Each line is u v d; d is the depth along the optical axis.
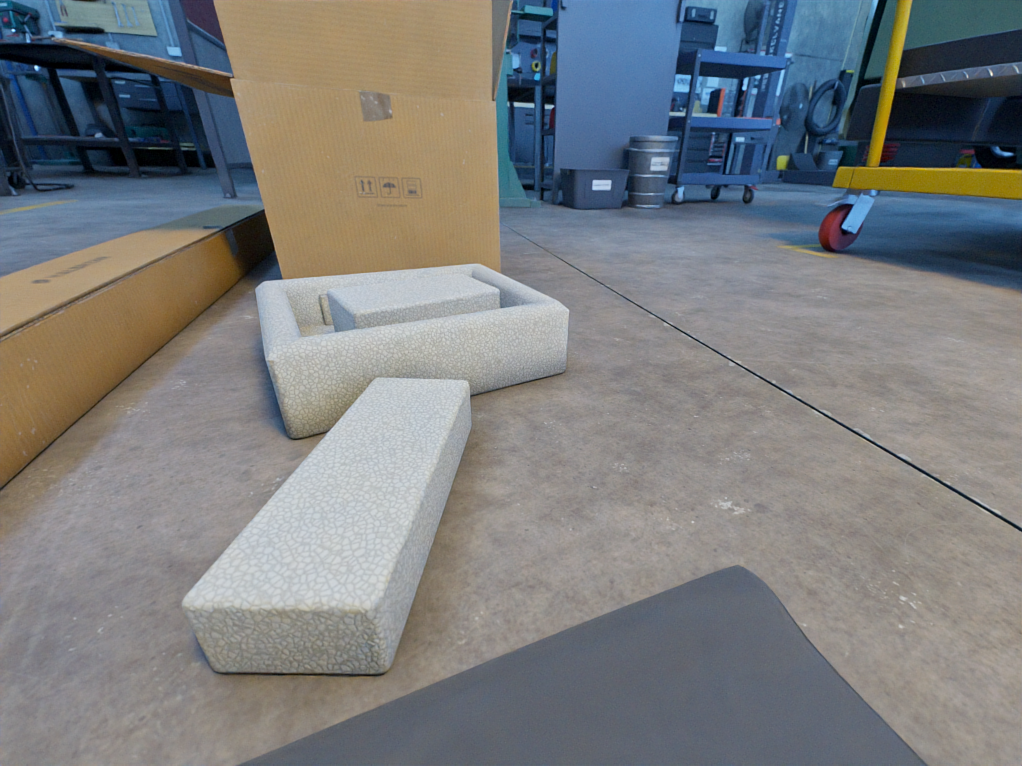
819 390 0.587
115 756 0.221
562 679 0.239
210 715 0.237
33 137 3.500
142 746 0.225
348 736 0.216
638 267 1.256
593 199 2.734
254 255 1.123
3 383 0.398
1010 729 0.241
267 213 0.783
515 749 0.217
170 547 0.334
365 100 0.761
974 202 3.635
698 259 1.376
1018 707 0.251
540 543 0.340
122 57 0.694
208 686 0.250
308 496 0.296
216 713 0.238
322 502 0.291
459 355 0.513
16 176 2.637
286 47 0.698
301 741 0.218
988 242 1.758
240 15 0.664
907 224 2.245
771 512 0.379
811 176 6.308
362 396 0.418
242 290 0.934
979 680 0.263
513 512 0.369
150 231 0.884
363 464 0.326
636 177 2.820
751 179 3.213
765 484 0.412
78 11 5.021
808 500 0.394
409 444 0.350
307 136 0.756
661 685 0.245
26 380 0.423
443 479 0.358
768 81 6.014
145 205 2.137
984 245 1.690
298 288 0.628
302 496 0.296
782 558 0.336
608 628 0.265
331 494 0.298
